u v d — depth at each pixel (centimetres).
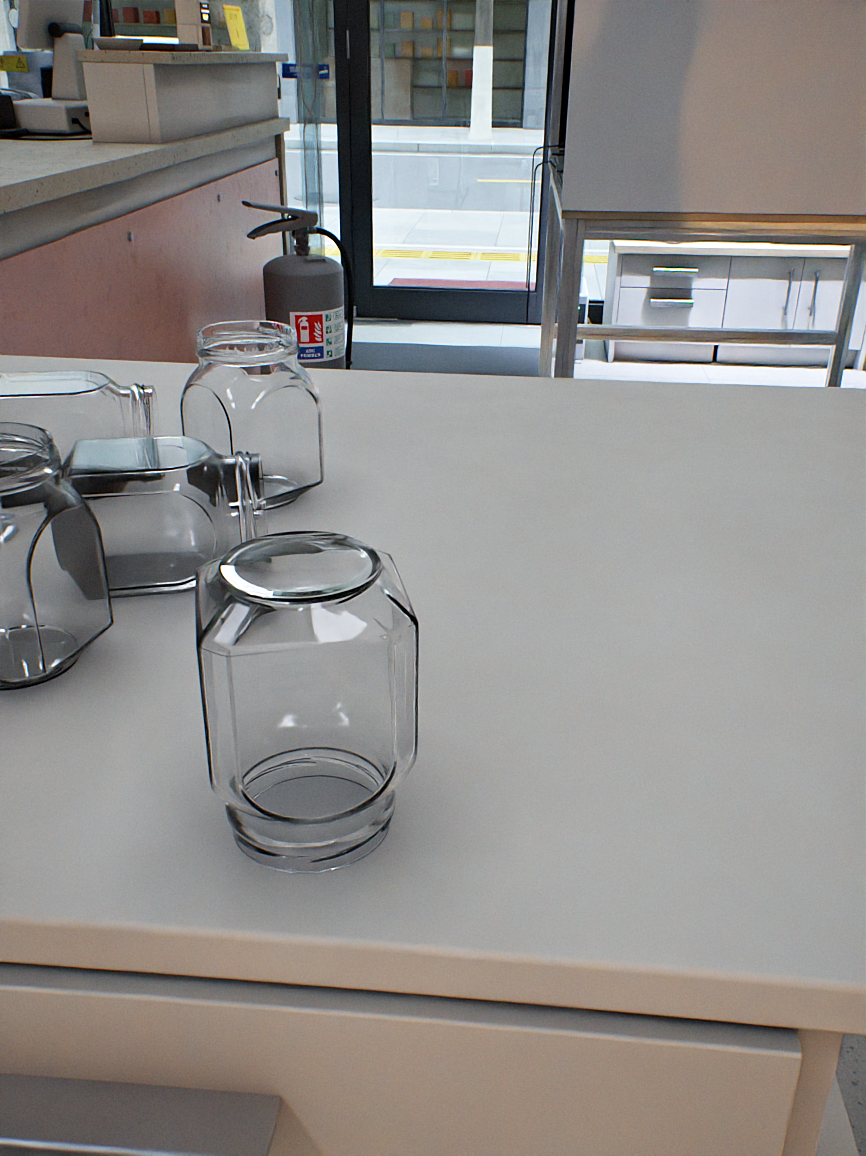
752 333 374.6
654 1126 36.2
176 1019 36.1
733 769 43.5
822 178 230.1
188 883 37.1
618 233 239.5
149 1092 37.4
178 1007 35.9
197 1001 35.7
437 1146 37.7
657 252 398.6
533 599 56.8
